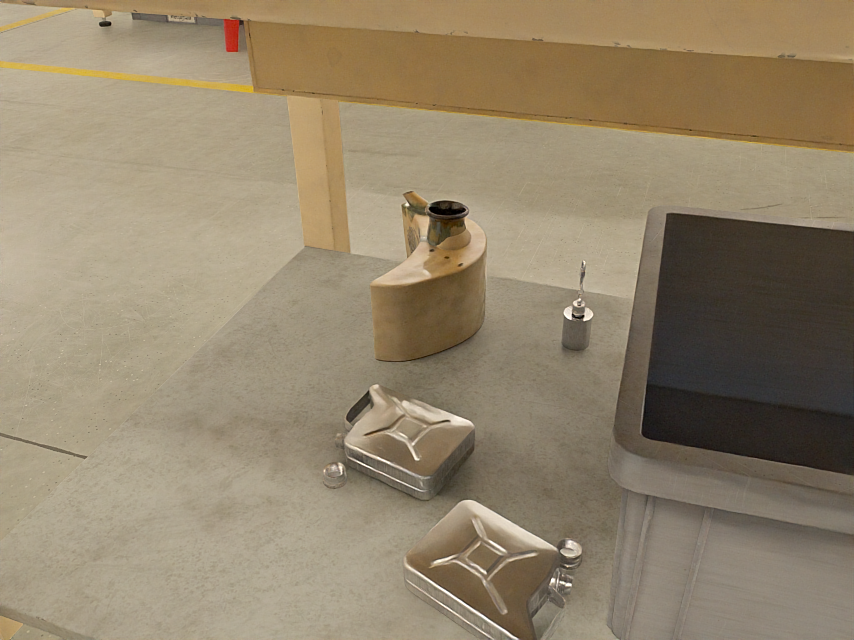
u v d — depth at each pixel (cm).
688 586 53.3
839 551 48.2
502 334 93.0
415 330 87.0
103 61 265.8
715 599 53.7
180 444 78.0
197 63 261.8
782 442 76.3
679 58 47.5
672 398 82.2
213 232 158.2
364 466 73.2
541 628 60.0
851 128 46.3
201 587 63.7
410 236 100.0
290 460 75.8
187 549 67.0
